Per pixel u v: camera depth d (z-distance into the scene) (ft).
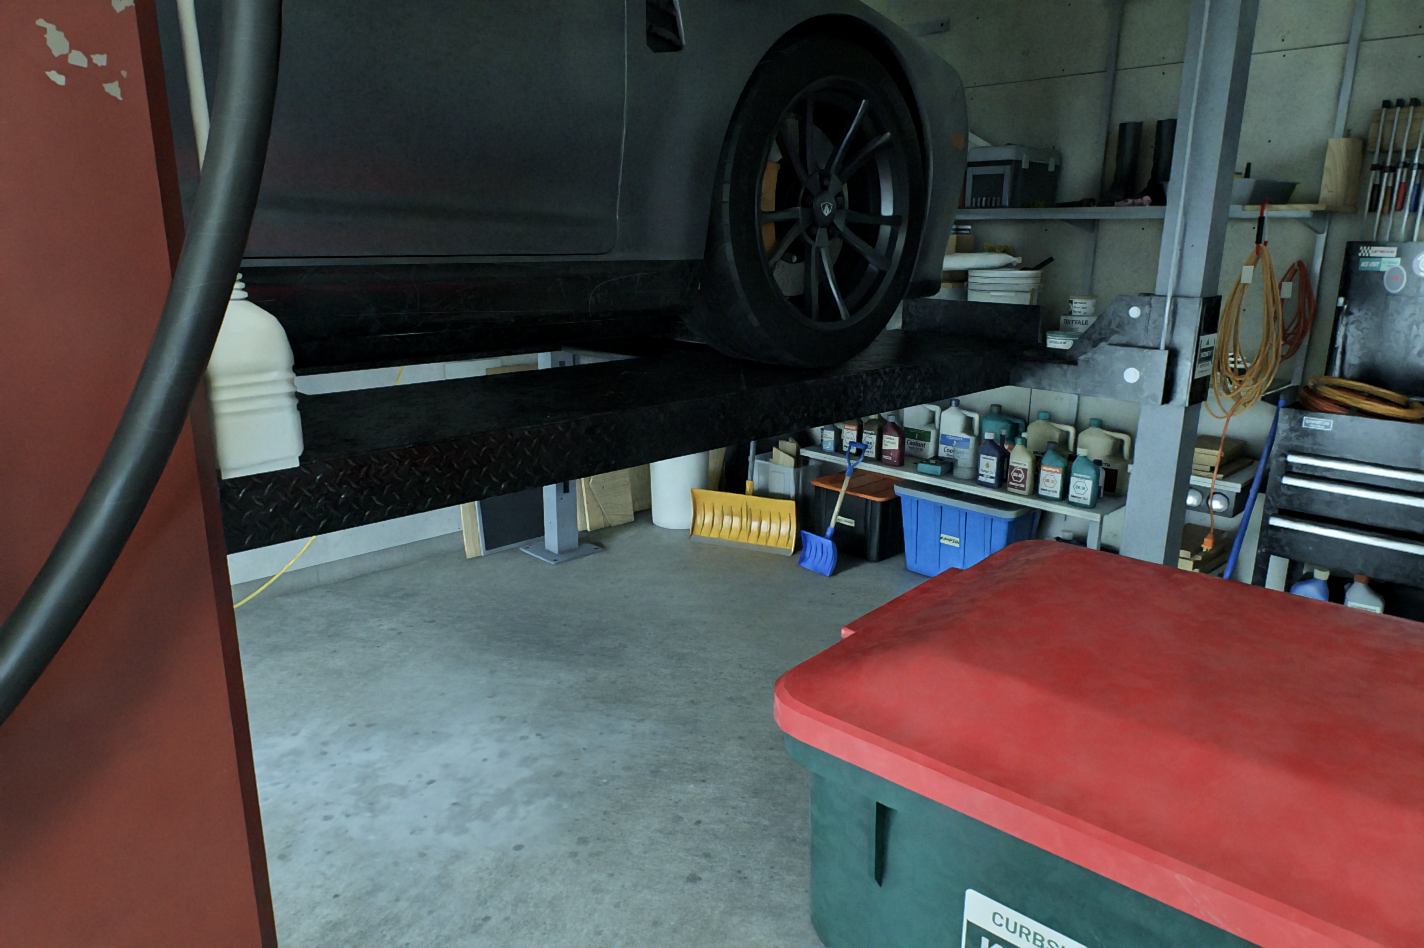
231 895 1.168
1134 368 7.574
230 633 1.122
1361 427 8.863
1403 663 3.137
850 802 3.154
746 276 6.034
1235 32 6.834
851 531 14.723
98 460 0.977
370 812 8.177
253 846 1.184
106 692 1.024
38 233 0.906
